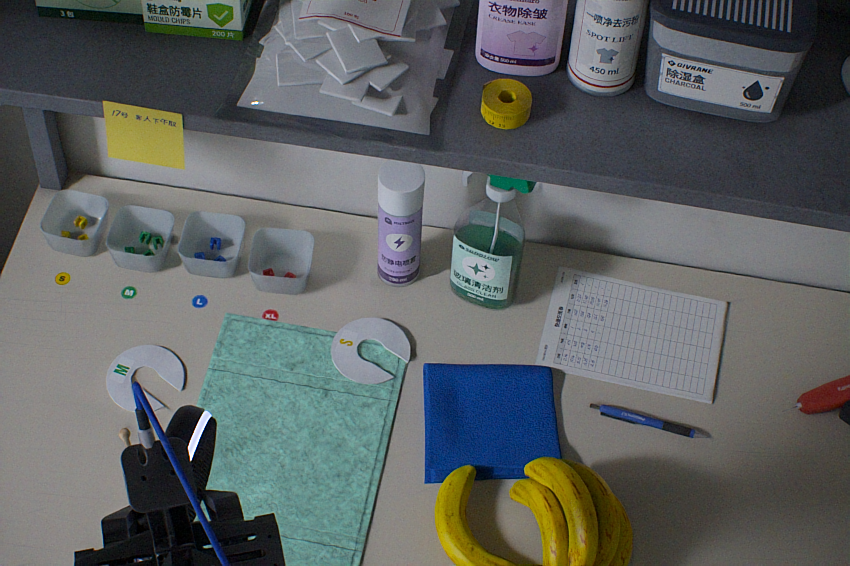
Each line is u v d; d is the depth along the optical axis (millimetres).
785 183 1305
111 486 1615
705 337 1757
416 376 1717
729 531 1605
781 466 1657
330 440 1658
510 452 1646
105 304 1763
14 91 1344
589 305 1782
